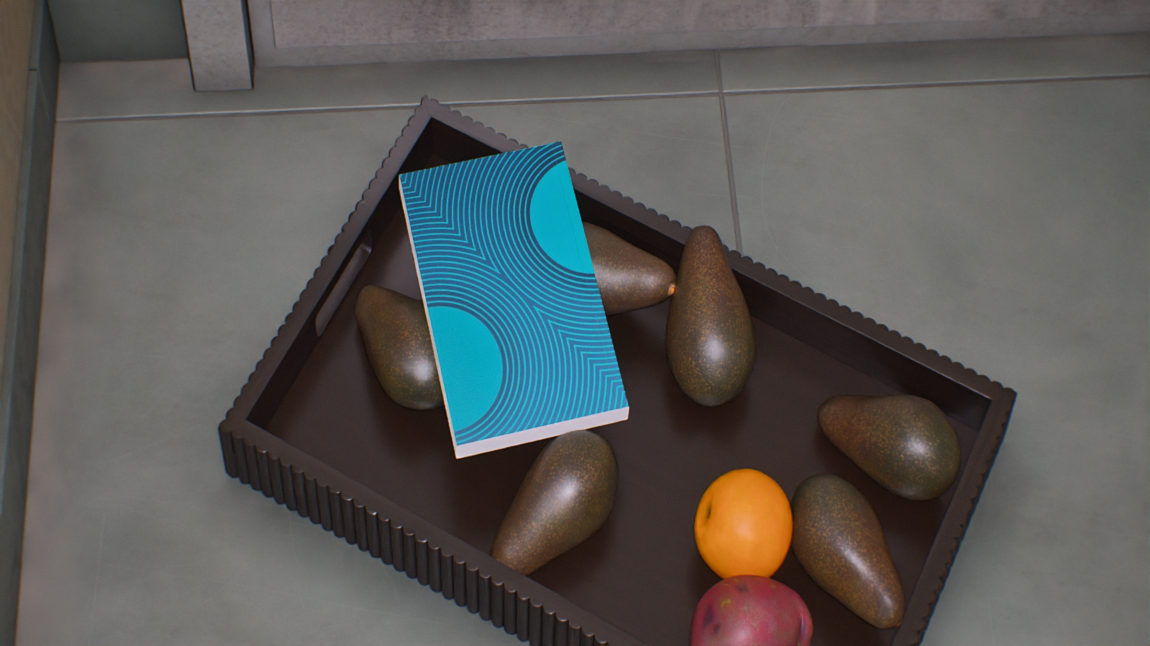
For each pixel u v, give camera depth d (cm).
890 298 169.9
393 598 155.8
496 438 152.6
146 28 177.1
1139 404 165.7
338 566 156.9
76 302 167.7
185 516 158.7
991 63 182.1
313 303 161.5
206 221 171.9
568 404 154.0
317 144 176.0
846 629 153.7
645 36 179.3
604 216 167.8
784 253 171.8
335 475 154.2
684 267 161.6
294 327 160.4
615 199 167.0
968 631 155.7
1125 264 172.2
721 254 161.5
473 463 159.7
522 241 160.0
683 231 165.7
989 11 179.7
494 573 150.7
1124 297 170.6
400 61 179.4
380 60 179.1
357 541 156.9
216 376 164.7
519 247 159.8
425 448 160.2
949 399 161.4
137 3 174.9
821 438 161.5
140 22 176.5
